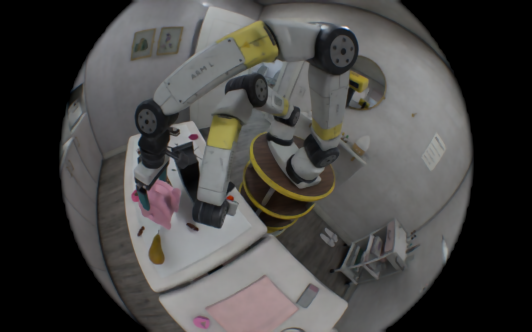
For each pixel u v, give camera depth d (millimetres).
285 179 584
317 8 609
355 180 1087
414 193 587
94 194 413
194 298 217
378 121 781
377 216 934
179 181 576
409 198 634
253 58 135
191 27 787
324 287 359
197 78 134
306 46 133
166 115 159
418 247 332
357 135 970
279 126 691
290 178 563
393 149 730
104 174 729
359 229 1119
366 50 585
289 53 140
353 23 494
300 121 1385
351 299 544
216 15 731
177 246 354
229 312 212
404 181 678
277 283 363
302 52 141
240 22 980
